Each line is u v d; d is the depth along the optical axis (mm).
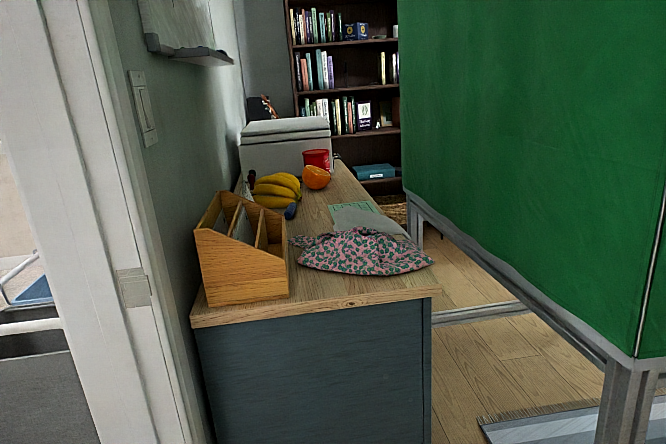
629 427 649
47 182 546
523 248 823
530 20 725
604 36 567
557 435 1413
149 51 744
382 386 868
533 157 756
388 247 891
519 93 781
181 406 683
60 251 576
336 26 2936
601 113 590
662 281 549
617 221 588
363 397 870
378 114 3163
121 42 620
